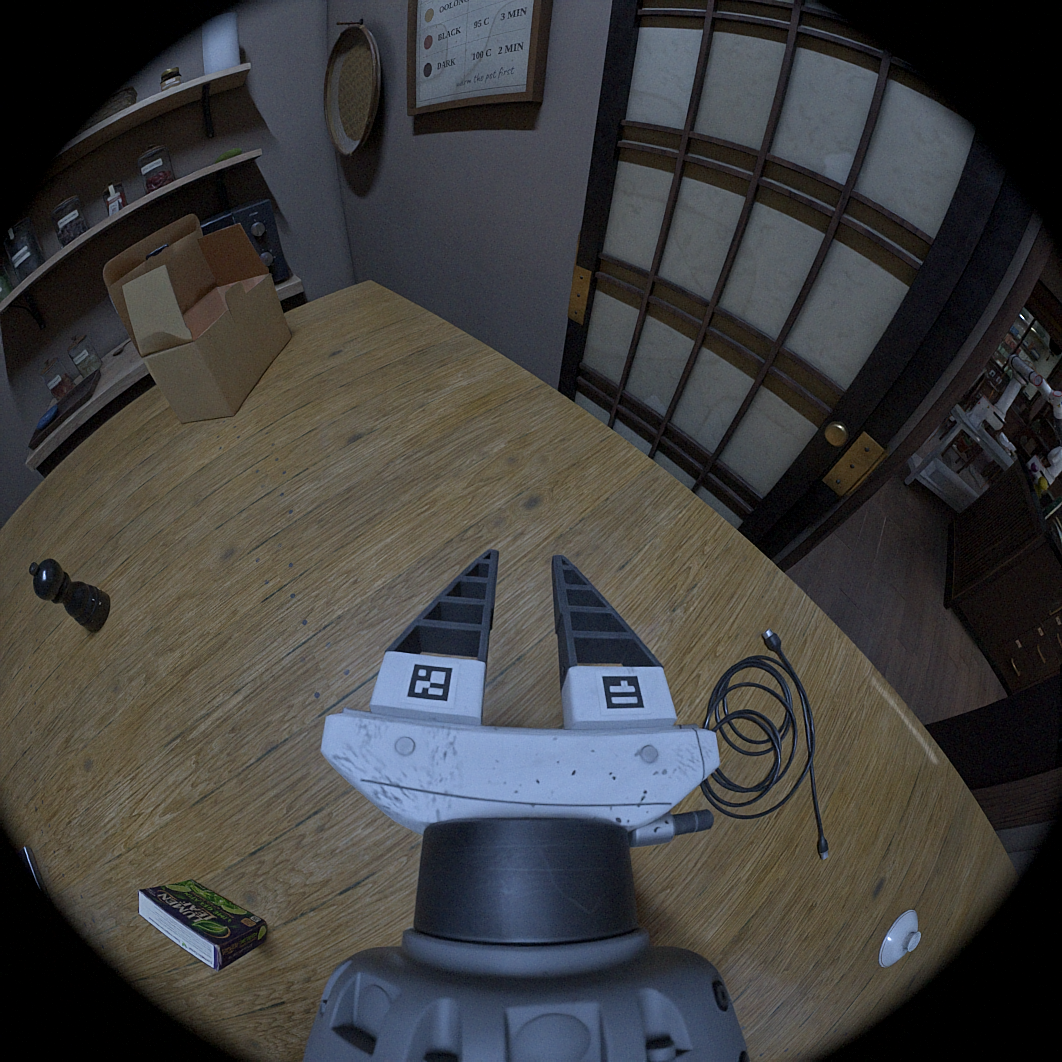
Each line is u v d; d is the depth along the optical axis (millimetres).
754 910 179
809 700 286
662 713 113
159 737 216
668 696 120
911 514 1702
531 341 748
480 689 117
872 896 157
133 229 503
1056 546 586
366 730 94
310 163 785
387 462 411
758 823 226
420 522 370
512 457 425
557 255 555
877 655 1188
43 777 129
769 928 165
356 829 215
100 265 485
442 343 559
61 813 119
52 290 375
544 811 81
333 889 182
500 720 275
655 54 173
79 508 338
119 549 314
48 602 249
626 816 81
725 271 318
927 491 1870
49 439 466
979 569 1121
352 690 276
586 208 385
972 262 115
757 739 268
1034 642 760
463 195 603
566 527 378
